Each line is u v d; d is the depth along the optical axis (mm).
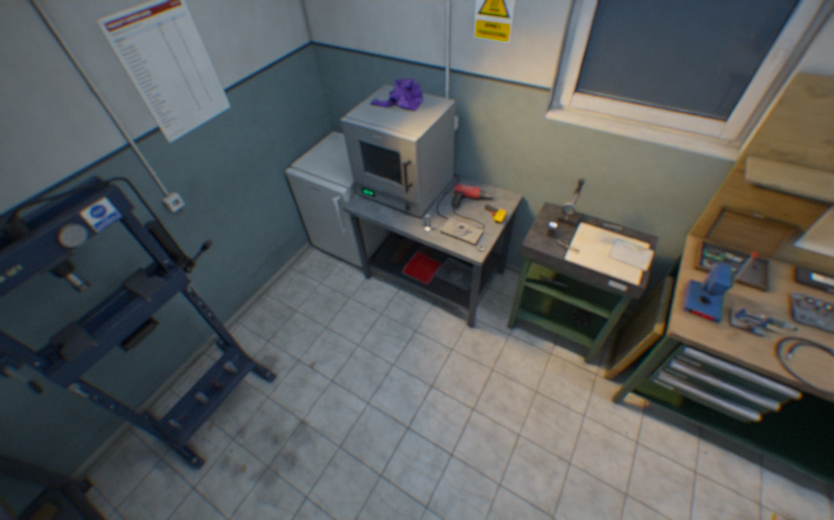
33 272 1415
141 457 2367
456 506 2108
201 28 2007
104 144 1817
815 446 2041
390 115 2211
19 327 1783
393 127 2125
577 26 1823
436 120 2157
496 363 2635
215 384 2253
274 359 2750
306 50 2645
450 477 2201
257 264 2965
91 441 2295
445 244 2309
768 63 1563
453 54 2178
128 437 2451
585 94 2041
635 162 2050
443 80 2321
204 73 2099
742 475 2126
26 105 1540
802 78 1473
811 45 1456
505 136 2355
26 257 1381
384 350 2747
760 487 2087
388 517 2093
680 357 1845
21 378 1502
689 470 2156
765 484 2093
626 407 2397
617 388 2477
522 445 2289
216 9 2038
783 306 1797
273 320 2967
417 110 2231
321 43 2616
